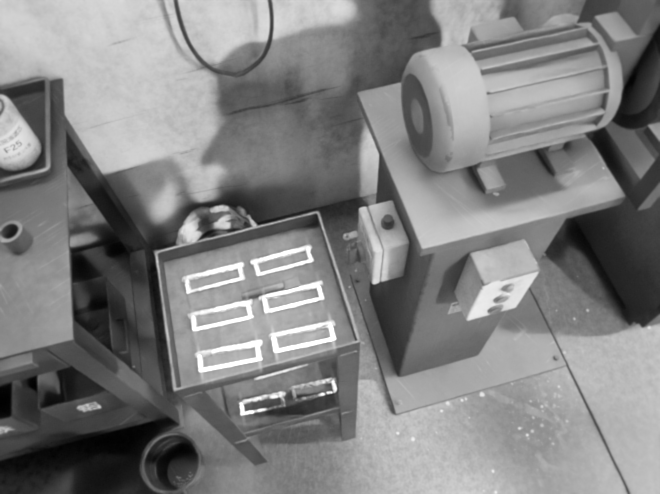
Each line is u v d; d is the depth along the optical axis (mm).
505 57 803
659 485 1486
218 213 1743
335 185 1895
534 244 1049
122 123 1416
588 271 1809
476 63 800
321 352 869
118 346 1484
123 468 1582
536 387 1635
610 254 1691
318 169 1795
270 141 1621
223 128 1526
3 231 992
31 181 1088
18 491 1563
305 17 1283
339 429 1606
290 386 1303
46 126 1120
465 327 1387
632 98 888
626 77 855
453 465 1542
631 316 1662
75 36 1172
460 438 1576
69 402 1370
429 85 780
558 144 922
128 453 1602
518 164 944
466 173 940
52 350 1002
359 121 1645
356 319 1769
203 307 952
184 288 971
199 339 924
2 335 930
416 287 1141
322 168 1795
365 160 1817
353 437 1577
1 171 1103
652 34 783
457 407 1619
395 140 982
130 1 1137
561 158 929
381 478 1536
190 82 1360
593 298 1762
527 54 803
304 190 1874
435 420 1605
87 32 1172
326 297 949
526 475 1519
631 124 911
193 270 988
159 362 1574
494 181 913
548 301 1765
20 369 972
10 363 962
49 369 1068
